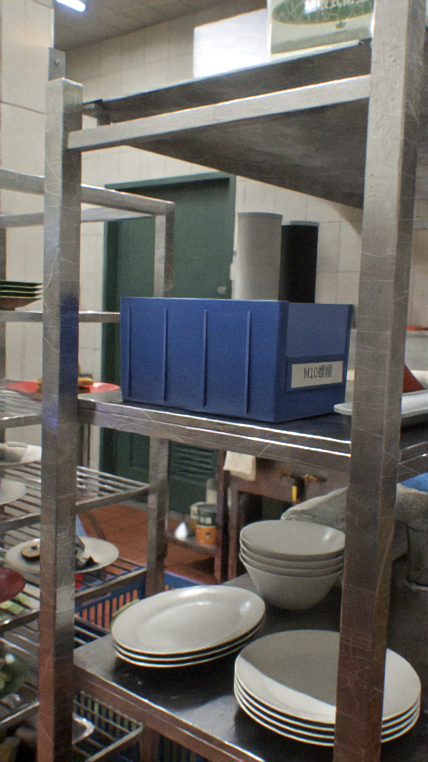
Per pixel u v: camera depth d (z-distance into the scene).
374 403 0.595
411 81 0.570
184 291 4.460
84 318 1.182
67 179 0.835
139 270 4.694
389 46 0.569
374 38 0.577
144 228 4.645
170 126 0.726
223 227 4.240
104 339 4.773
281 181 1.217
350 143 0.986
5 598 1.159
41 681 0.906
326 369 0.790
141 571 1.347
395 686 0.816
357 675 0.619
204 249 4.340
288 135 0.954
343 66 0.678
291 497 3.076
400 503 1.330
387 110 0.573
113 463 4.931
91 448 4.925
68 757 0.919
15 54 1.681
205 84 0.748
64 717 0.908
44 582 0.890
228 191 4.202
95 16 4.250
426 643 1.005
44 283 0.857
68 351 0.860
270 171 1.190
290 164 1.143
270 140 0.985
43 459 0.878
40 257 1.787
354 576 0.616
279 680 0.830
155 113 0.868
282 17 0.859
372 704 0.621
